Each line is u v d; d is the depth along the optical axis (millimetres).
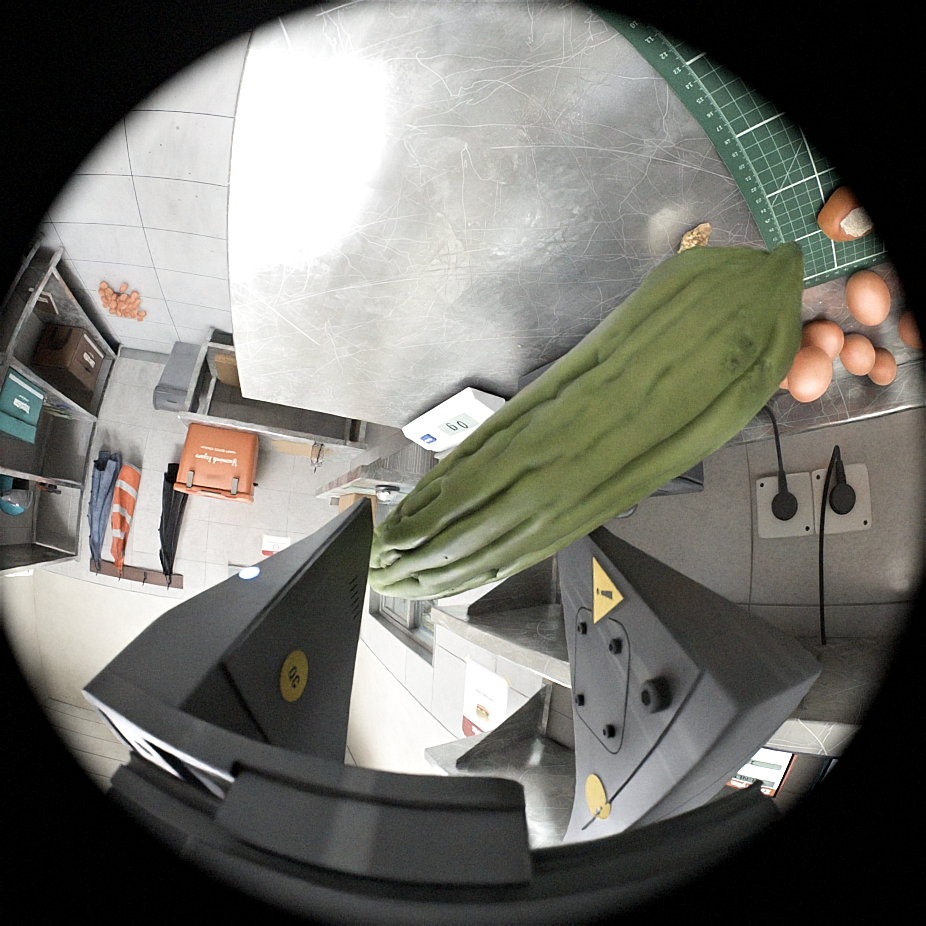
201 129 500
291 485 2349
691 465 52
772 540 337
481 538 70
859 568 211
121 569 1536
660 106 81
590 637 69
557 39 61
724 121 72
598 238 182
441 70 83
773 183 90
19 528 962
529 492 59
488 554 74
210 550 1954
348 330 318
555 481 56
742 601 357
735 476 405
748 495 382
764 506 330
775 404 337
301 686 52
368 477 939
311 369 406
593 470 52
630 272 207
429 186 156
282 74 73
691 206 135
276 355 366
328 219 178
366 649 1725
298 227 181
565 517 60
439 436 564
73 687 1058
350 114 104
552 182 146
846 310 149
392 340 338
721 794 254
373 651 1620
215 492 1597
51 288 747
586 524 65
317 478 2461
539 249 202
